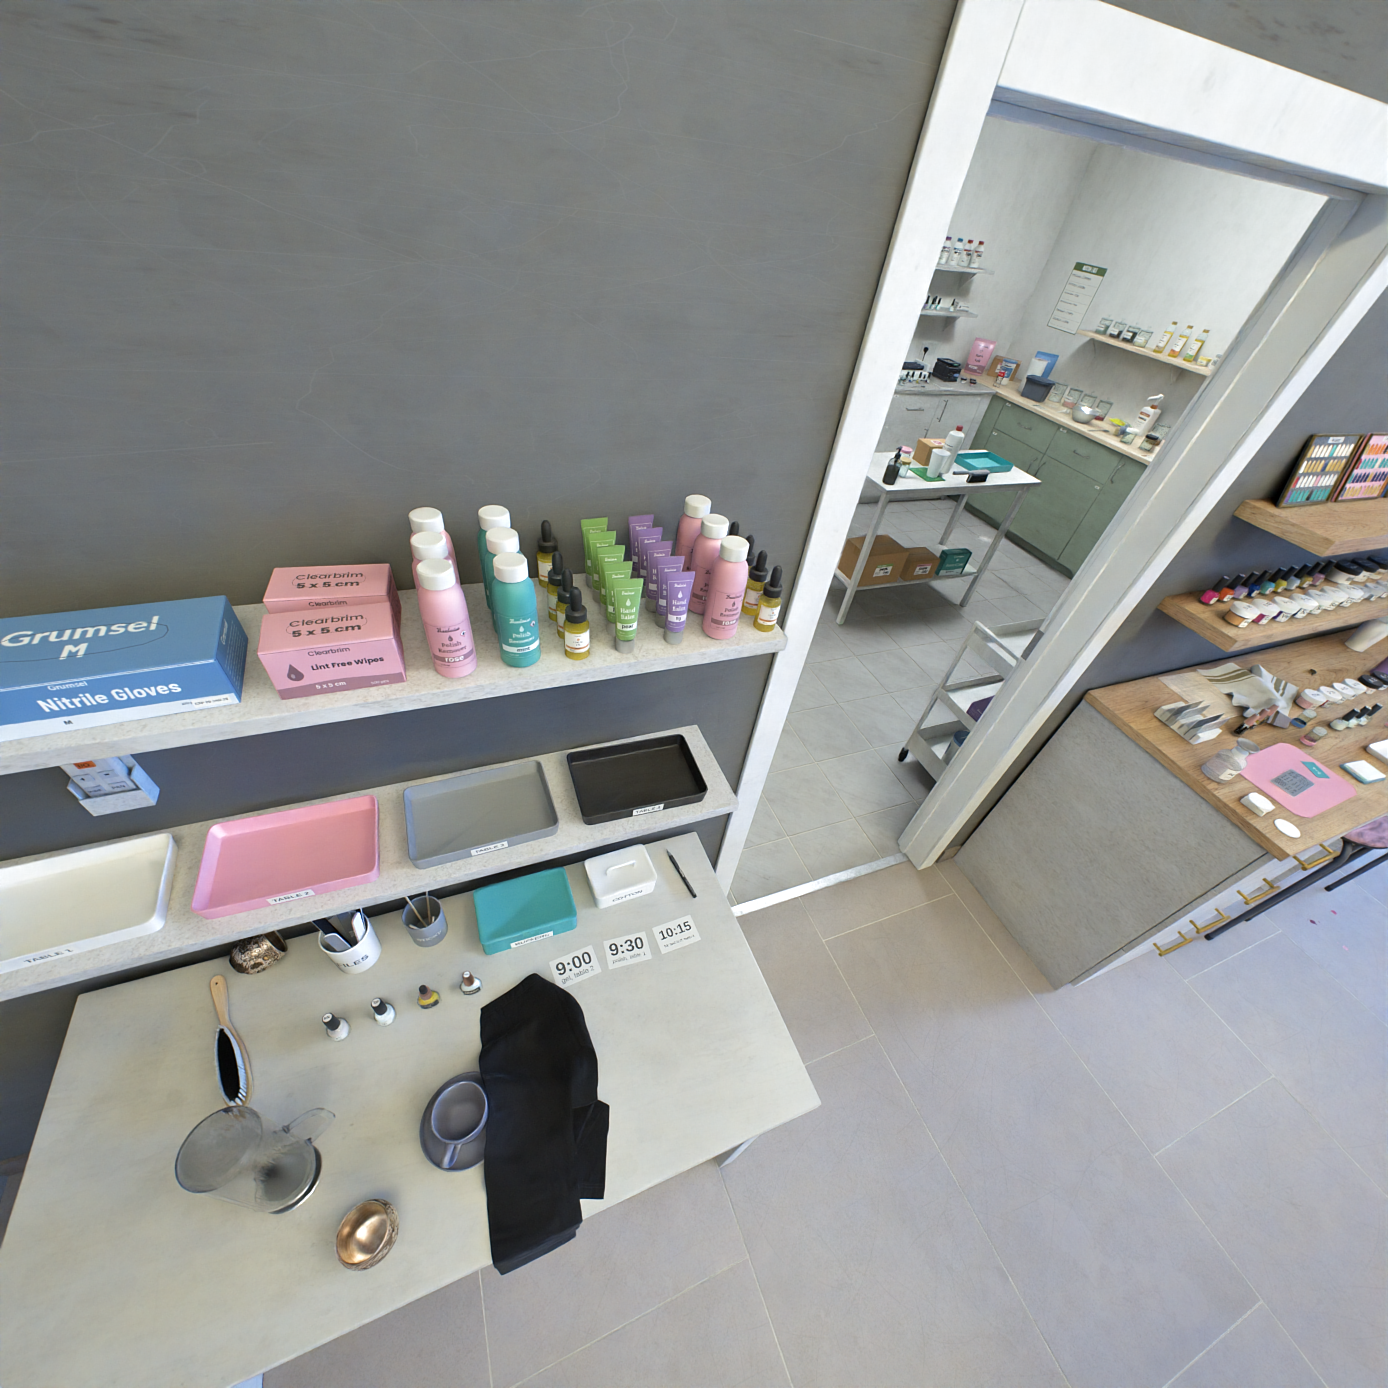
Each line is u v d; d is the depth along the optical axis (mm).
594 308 609
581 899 1263
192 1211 845
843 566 3480
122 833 847
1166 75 643
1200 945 2244
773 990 1926
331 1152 911
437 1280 825
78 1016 999
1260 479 1296
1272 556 1581
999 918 2219
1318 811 1465
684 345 667
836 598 3767
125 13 393
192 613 578
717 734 1215
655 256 597
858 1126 1678
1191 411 1230
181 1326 767
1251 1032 2020
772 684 1144
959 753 2015
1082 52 599
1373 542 1279
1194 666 1892
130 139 429
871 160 608
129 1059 965
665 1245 1446
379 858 871
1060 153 4100
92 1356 741
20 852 808
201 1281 798
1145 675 1832
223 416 560
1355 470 1368
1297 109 725
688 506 740
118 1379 730
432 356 587
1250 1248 1584
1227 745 1615
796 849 2337
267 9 412
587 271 585
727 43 509
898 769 2727
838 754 2750
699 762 1092
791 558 951
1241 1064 1937
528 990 1104
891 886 2267
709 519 709
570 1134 943
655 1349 1319
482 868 885
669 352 666
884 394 790
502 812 956
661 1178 937
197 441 566
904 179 632
